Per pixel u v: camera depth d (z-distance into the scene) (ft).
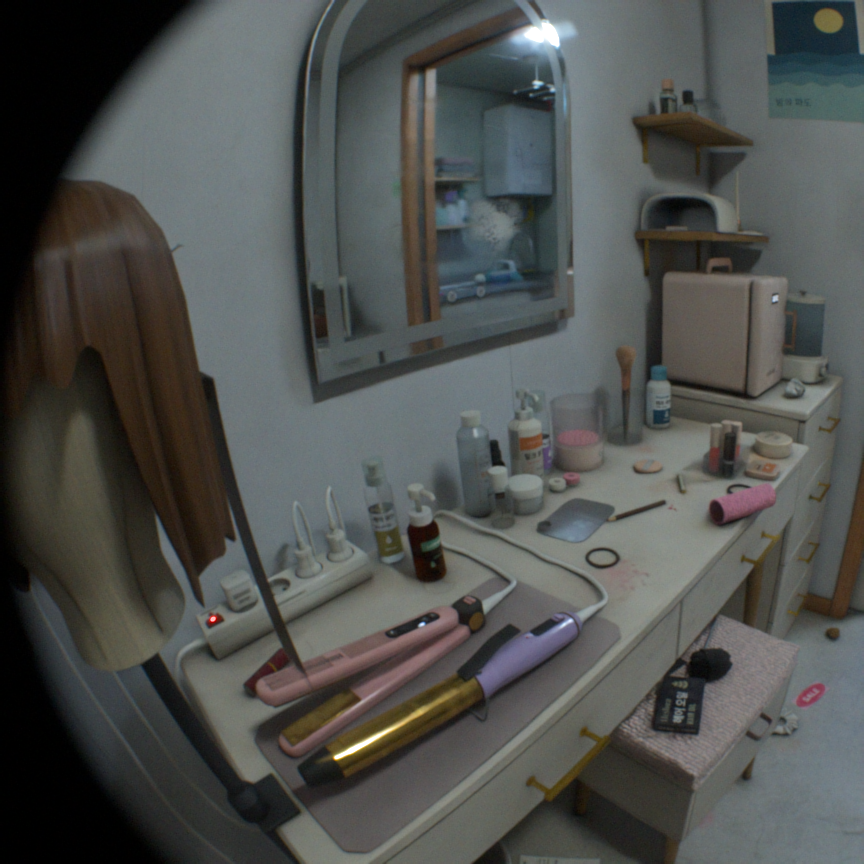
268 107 1.593
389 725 1.262
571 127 3.103
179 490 0.664
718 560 2.540
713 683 2.847
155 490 0.592
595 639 1.892
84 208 0.428
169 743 1.651
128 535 0.646
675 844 2.755
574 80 2.996
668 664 2.337
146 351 0.577
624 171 3.656
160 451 0.613
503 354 3.138
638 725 2.584
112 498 0.575
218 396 1.806
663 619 2.157
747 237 4.101
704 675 2.818
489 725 1.502
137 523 0.671
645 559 2.388
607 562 2.372
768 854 2.925
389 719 1.279
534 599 2.113
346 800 1.165
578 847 3.102
